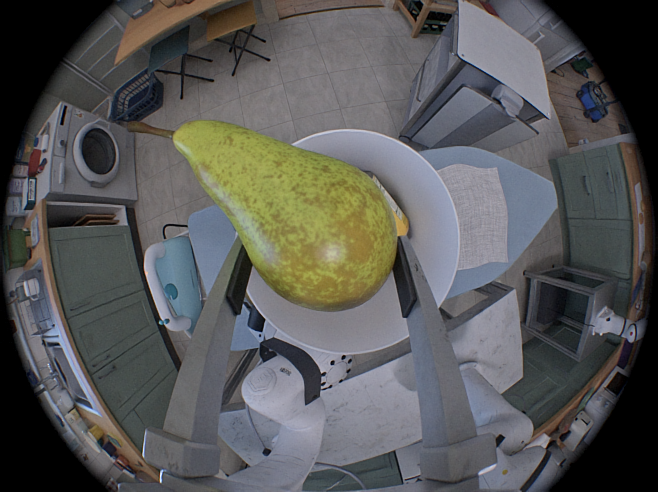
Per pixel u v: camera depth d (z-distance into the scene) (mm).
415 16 1203
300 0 1244
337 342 276
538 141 1351
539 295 1315
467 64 527
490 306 540
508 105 521
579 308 1195
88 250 865
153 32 585
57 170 608
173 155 1375
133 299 1170
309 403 274
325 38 1295
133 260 1254
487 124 661
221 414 572
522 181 533
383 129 1367
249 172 69
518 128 594
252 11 855
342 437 577
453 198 539
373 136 243
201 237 548
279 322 266
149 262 434
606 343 761
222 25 863
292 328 272
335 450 584
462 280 558
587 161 883
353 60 1316
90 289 831
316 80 1334
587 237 1064
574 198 1136
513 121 563
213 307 71
